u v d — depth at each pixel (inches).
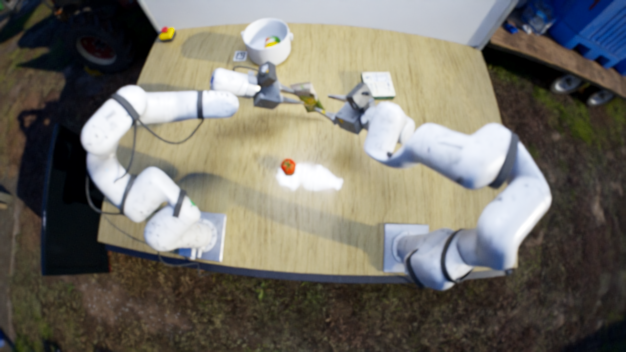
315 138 39.55
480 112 41.33
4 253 60.26
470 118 40.92
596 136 75.27
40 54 89.86
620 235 62.57
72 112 76.95
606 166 71.38
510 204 12.81
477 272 33.82
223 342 57.54
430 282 19.57
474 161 13.50
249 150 39.02
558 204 67.08
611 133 76.43
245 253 34.85
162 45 45.82
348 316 59.91
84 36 58.73
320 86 42.20
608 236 62.80
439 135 16.25
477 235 14.06
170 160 38.62
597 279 58.40
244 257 34.69
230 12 43.65
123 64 76.15
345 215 36.36
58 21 98.00
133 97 19.27
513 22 61.08
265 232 35.68
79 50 64.58
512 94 79.05
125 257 62.75
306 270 34.27
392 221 36.09
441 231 24.26
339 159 38.63
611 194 67.77
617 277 57.56
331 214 36.40
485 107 41.68
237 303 60.50
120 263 62.46
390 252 34.42
